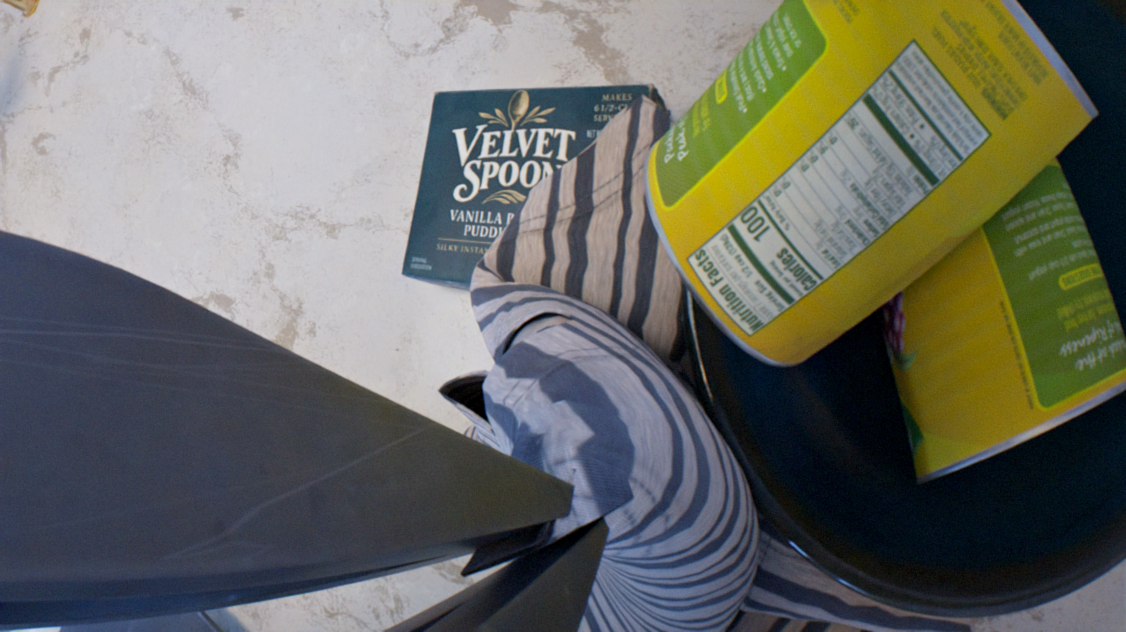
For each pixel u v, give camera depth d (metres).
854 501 0.138
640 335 0.225
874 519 0.129
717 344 0.176
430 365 0.335
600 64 0.305
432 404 0.327
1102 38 0.092
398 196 0.378
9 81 0.773
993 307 0.100
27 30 0.774
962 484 0.119
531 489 0.056
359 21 0.431
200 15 0.554
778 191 0.125
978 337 0.103
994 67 0.077
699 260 0.145
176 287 0.492
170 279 0.498
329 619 0.327
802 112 0.118
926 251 0.101
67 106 0.666
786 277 0.125
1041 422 0.079
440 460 0.052
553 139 0.281
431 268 0.313
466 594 0.061
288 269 0.423
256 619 0.360
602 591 0.195
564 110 0.280
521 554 0.056
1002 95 0.076
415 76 0.389
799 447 0.158
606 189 0.249
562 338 0.117
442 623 0.052
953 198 0.091
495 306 0.235
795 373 0.177
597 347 0.110
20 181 0.695
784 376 0.175
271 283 0.430
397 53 0.403
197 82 0.535
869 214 0.106
